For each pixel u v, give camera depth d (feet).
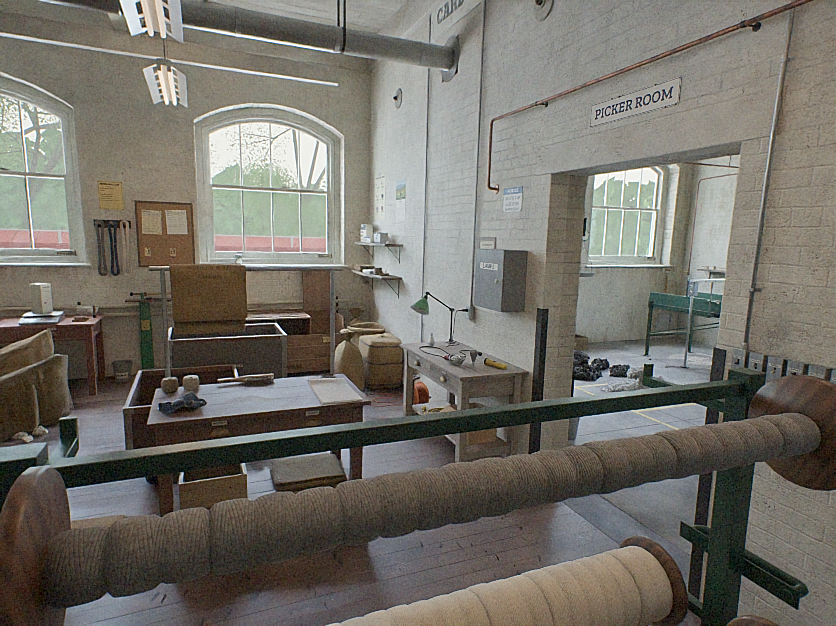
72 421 2.902
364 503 2.065
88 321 17.834
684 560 9.479
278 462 10.592
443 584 8.621
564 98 10.841
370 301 23.581
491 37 13.358
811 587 6.833
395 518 2.094
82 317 18.421
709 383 3.626
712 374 7.934
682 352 27.208
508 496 2.293
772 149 6.977
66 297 19.344
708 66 7.857
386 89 20.601
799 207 6.760
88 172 19.013
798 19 6.724
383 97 20.955
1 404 14.161
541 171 11.598
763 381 3.692
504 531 10.205
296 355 20.787
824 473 3.134
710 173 29.135
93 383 17.869
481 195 14.091
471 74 14.363
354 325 21.770
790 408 3.290
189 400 8.942
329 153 23.052
